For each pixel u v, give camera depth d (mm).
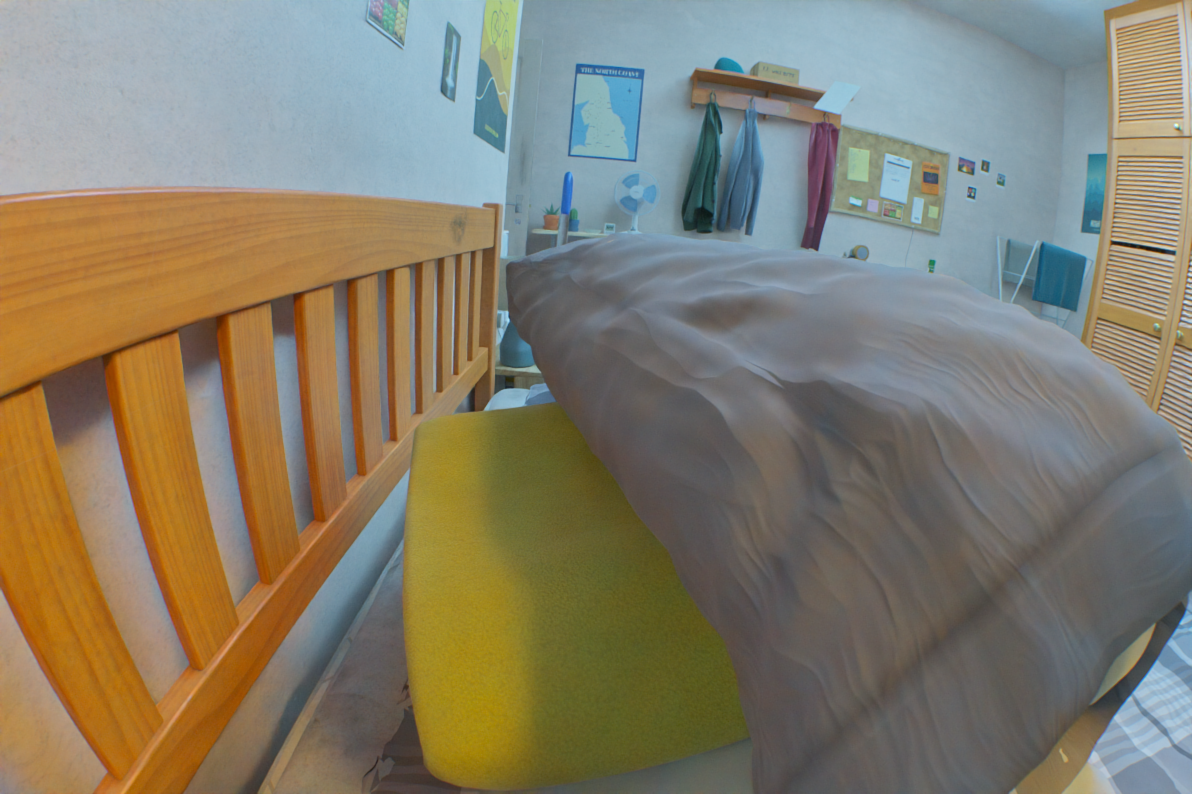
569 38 2837
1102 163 2432
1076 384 142
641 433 235
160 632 351
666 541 210
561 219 1788
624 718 243
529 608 277
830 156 2879
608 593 284
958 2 2374
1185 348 1519
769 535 161
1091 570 111
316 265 470
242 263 353
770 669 140
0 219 139
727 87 2906
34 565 178
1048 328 178
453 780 224
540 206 3191
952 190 3018
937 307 198
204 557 338
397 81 733
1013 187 2965
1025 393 148
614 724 241
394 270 692
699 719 247
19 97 164
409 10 707
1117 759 283
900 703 109
